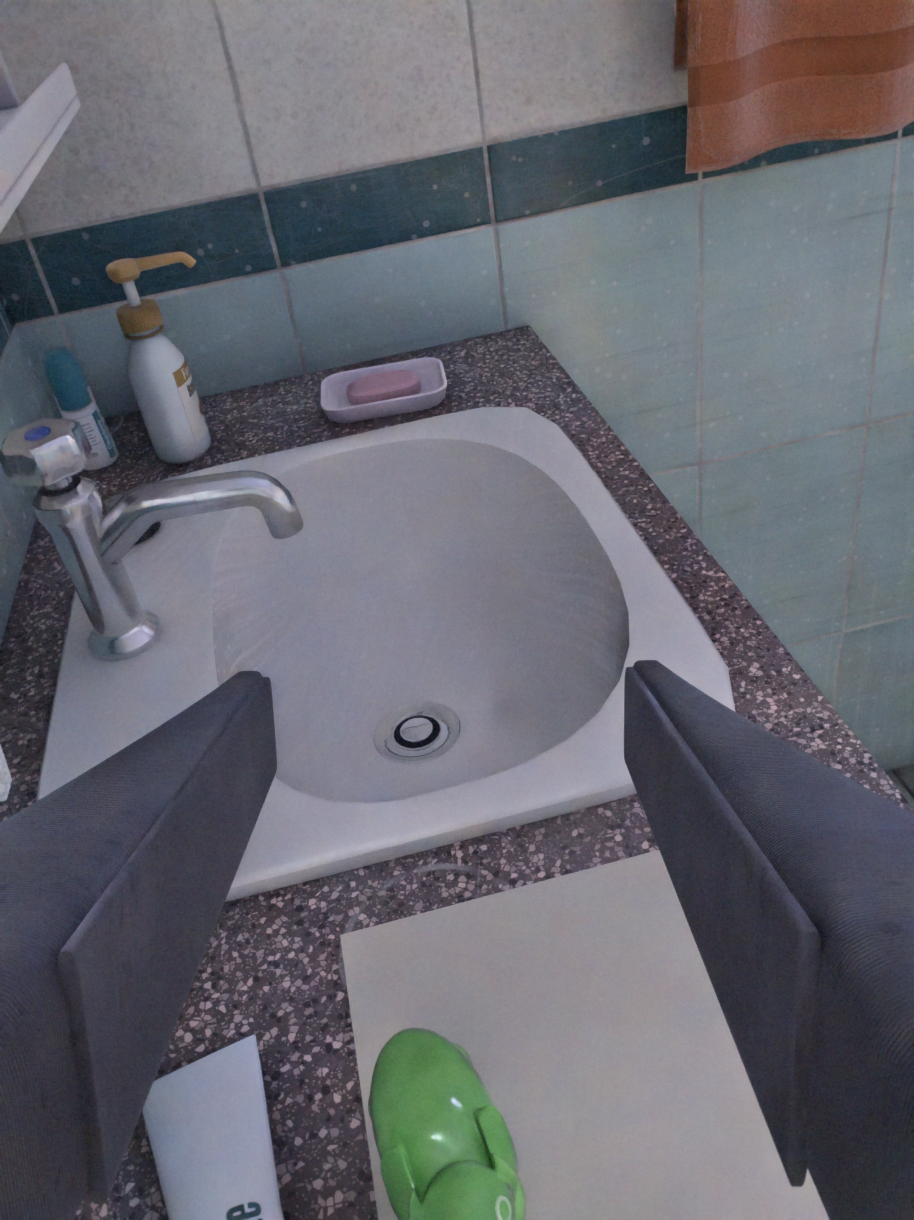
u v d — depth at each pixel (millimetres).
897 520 1214
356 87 827
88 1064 67
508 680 744
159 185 838
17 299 866
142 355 788
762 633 558
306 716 739
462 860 461
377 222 892
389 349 960
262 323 921
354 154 856
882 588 1273
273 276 900
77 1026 66
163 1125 371
